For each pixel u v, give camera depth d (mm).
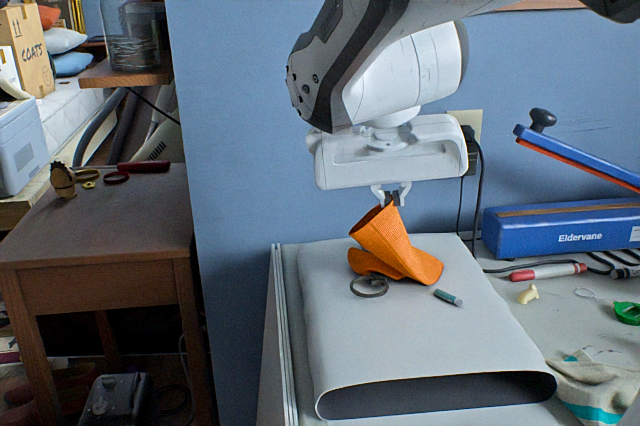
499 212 1010
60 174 1331
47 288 1144
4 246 1147
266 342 1044
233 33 946
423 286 830
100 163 3776
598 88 1058
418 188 1105
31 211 1304
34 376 1221
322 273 879
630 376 726
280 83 990
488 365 670
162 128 1899
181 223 1226
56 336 1850
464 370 662
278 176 1062
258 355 1232
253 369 1247
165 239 1159
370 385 725
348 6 409
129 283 1159
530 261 1003
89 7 4495
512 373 739
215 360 1225
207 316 1176
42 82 3009
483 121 1061
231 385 1259
